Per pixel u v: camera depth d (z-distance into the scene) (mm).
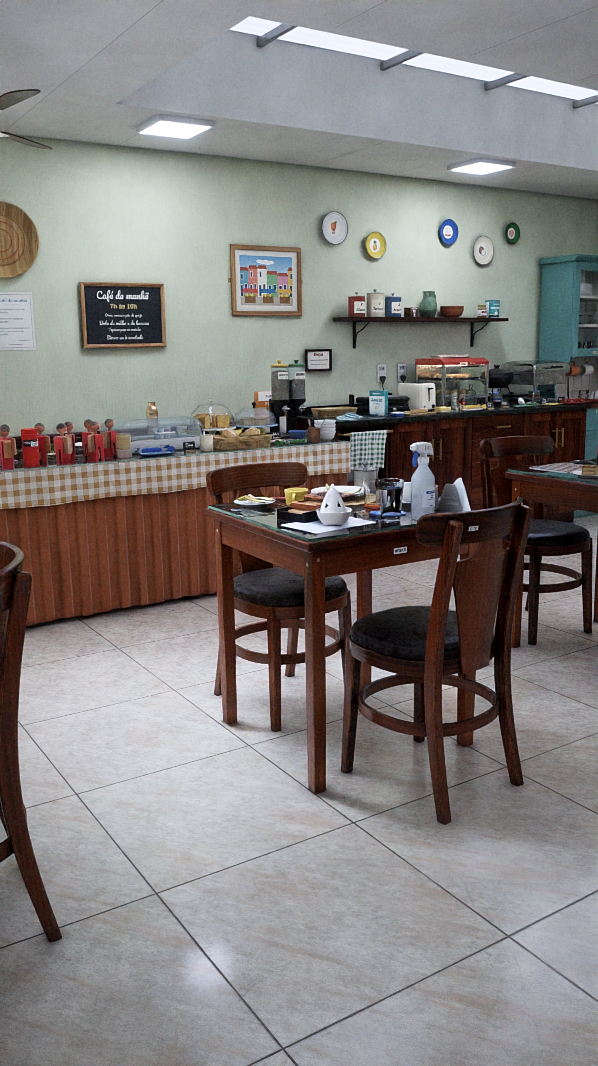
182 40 3199
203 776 2769
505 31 3151
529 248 6616
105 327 4957
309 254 5607
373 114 4761
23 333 4735
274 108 4442
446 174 5836
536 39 3237
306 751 2930
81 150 4742
